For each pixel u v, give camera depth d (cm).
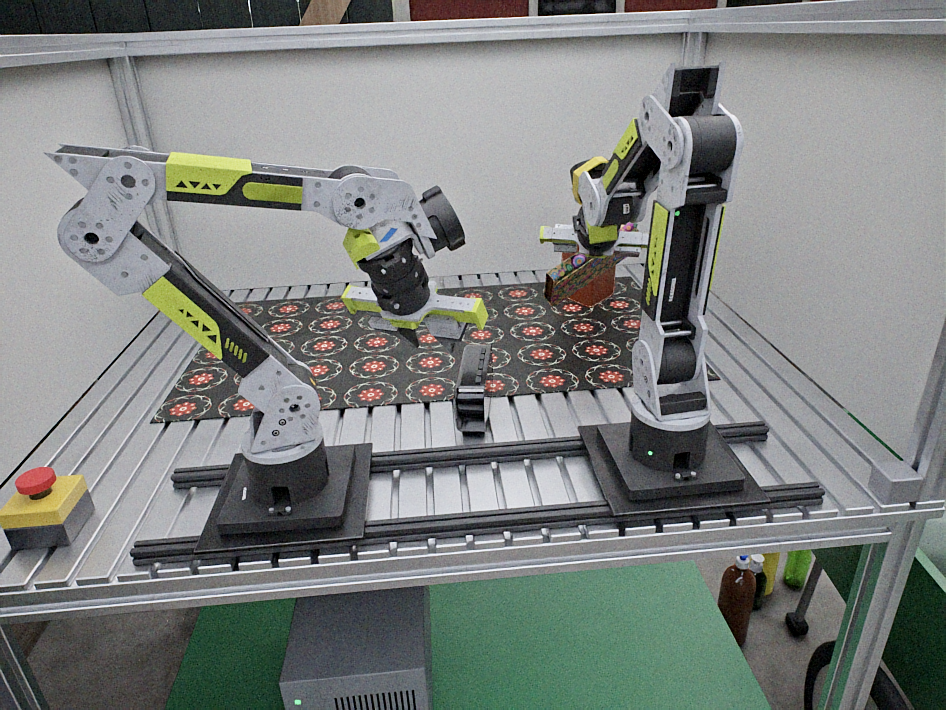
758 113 117.3
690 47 136.2
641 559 80.2
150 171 59.2
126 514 82.4
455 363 115.6
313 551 76.4
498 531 76.7
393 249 69.9
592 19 132.4
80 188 114.9
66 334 107.3
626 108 144.2
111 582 73.8
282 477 74.7
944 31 69.9
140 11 172.8
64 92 111.9
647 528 76.9
